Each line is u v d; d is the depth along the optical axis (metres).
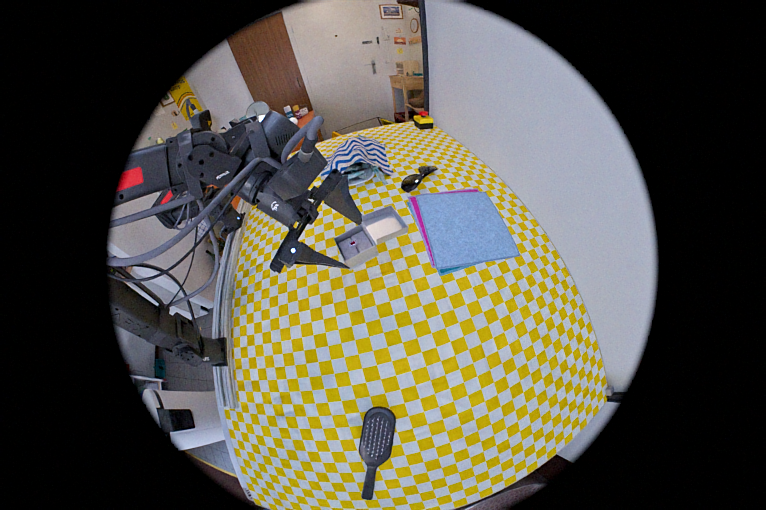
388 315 0.314
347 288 0.347
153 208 0.073
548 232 0.340
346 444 0.205
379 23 0.781
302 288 0.358
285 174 0.118
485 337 0.271
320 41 0.858
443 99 0.516
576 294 0.263
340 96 1.571
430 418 0.219
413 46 1.041
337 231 0.417
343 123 1.924
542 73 0.131
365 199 0.457
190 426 0.290
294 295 0.352
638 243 0.095
